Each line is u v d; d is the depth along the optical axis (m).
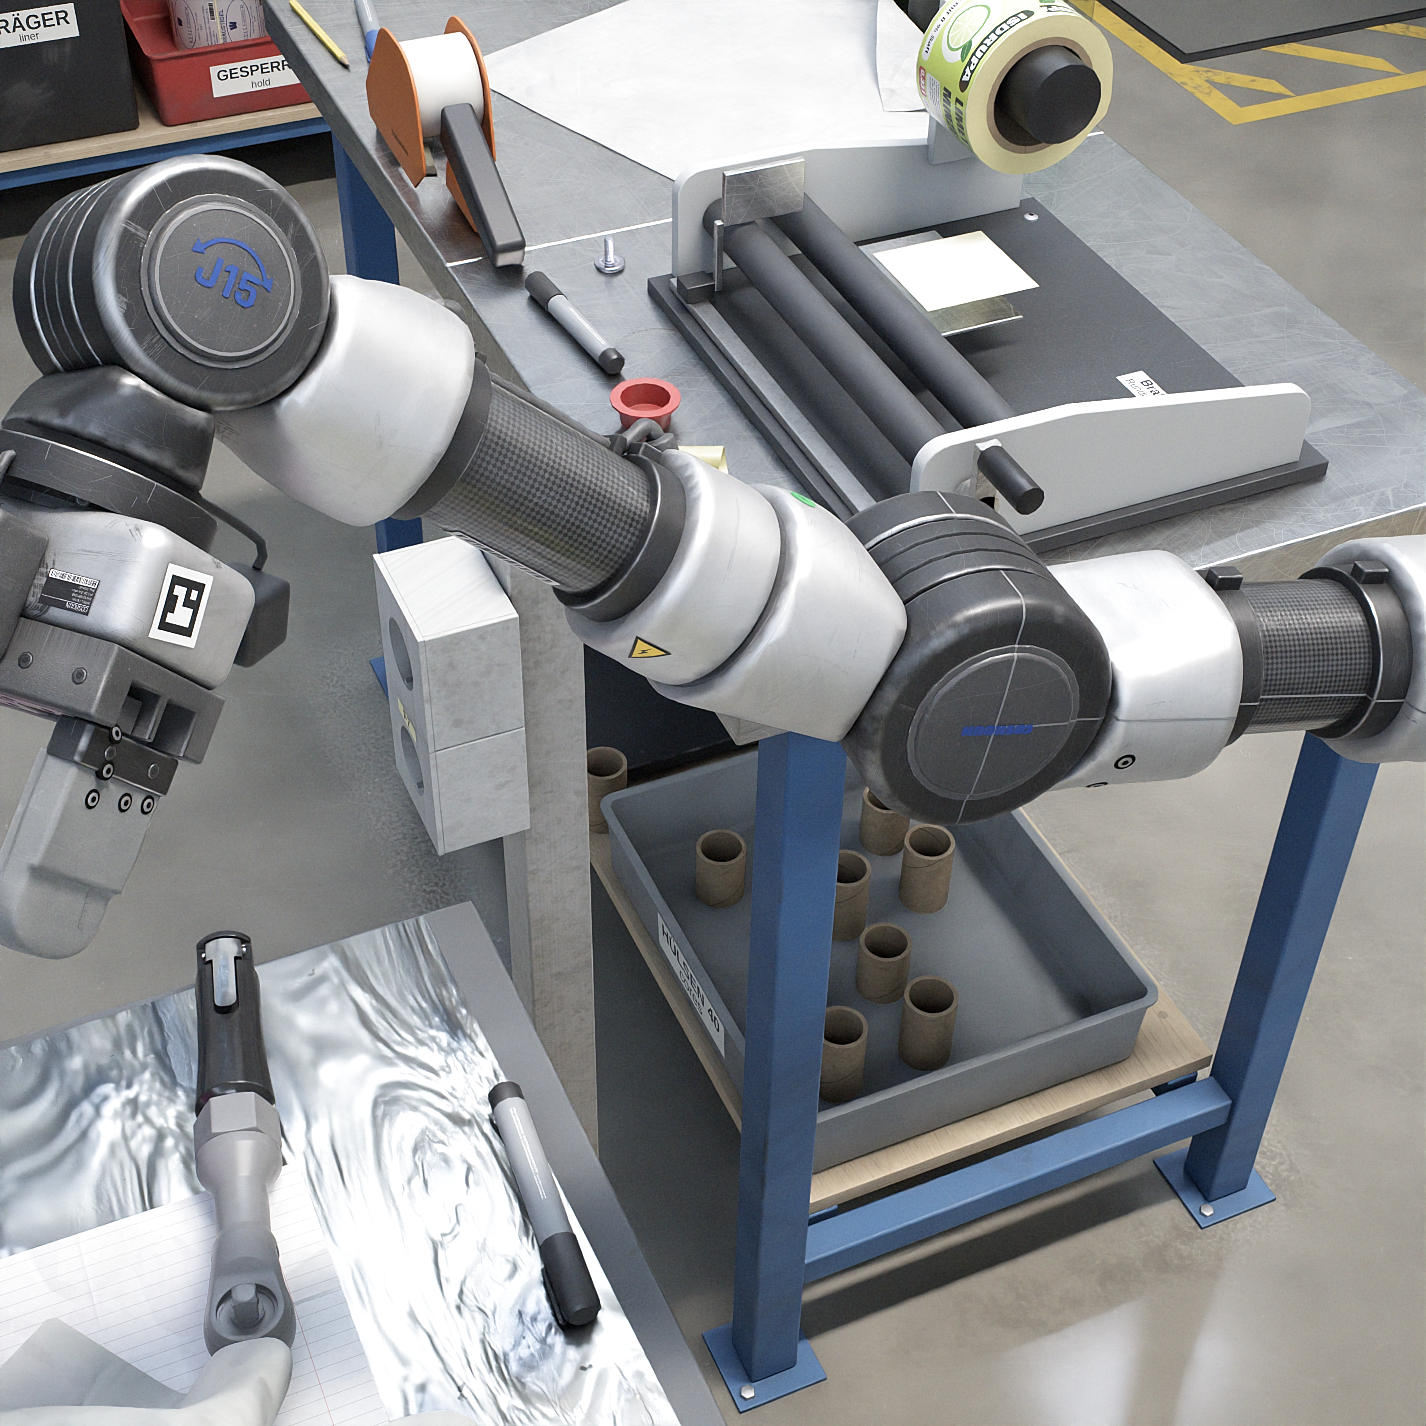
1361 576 0.814
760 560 0.685
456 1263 0.978
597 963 2.235
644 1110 2.094
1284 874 1.744
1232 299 1.628
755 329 1.560
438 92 1.663
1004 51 1.471
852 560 0.706
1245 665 0.782
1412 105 3.769
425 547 1.092
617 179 1.750
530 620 1.082
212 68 3.207
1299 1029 2.187
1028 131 1.493
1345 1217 2.017
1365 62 3.894
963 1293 1.947
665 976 1.994
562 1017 1.297
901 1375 1.883
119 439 0.559
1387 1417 1.862
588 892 1.233
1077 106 1.487
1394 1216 2.019
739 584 0.680
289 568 2.723
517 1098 1.030
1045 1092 1.902
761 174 1.522
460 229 1.684
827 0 2.019
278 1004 1.090
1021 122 1.492
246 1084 1.007
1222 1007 2.207
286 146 3.572
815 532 0.701
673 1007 1.980
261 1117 0.996
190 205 0.561
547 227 1.689
